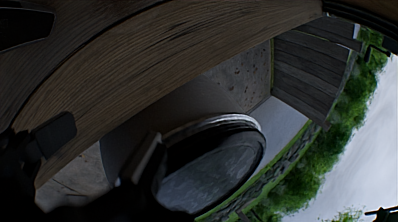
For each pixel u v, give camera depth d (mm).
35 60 96
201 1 180
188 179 250
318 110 1420
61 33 106
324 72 1107
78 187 1141
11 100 84
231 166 323
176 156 198
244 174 429
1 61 52
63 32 107
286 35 1282
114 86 185
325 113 1332
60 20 96
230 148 263
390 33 142
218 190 384
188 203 328
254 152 355
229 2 201
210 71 1326
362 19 236
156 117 247
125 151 230
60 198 1035
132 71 189
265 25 267
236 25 234
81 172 1091
